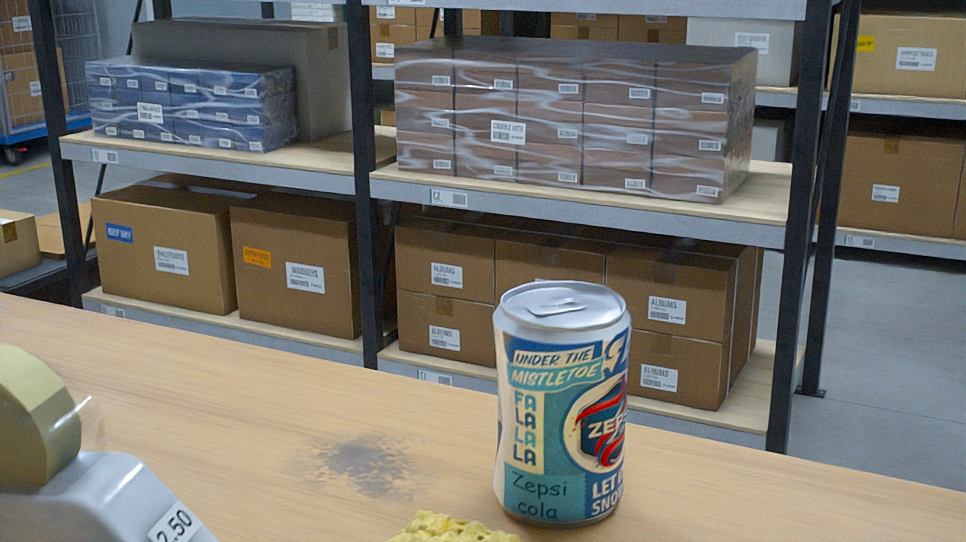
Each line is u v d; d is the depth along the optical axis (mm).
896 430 2511
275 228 2757
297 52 2789
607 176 2307
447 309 2588
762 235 2134
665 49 2360
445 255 2543
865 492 561
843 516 539
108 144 2873
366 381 699
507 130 2374
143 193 3055
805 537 521
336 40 2895
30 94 5412
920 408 2620
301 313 2806
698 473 581
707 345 2307
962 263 3686
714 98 2154
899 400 2664
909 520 535
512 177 2410
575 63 2259
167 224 2917
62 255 3291
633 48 2382
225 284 2916
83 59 5763
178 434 630
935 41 3403
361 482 574
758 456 599
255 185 3135
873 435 2488
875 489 564
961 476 2306
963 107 3397
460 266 2533
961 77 3399
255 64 2830
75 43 5754
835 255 3782
